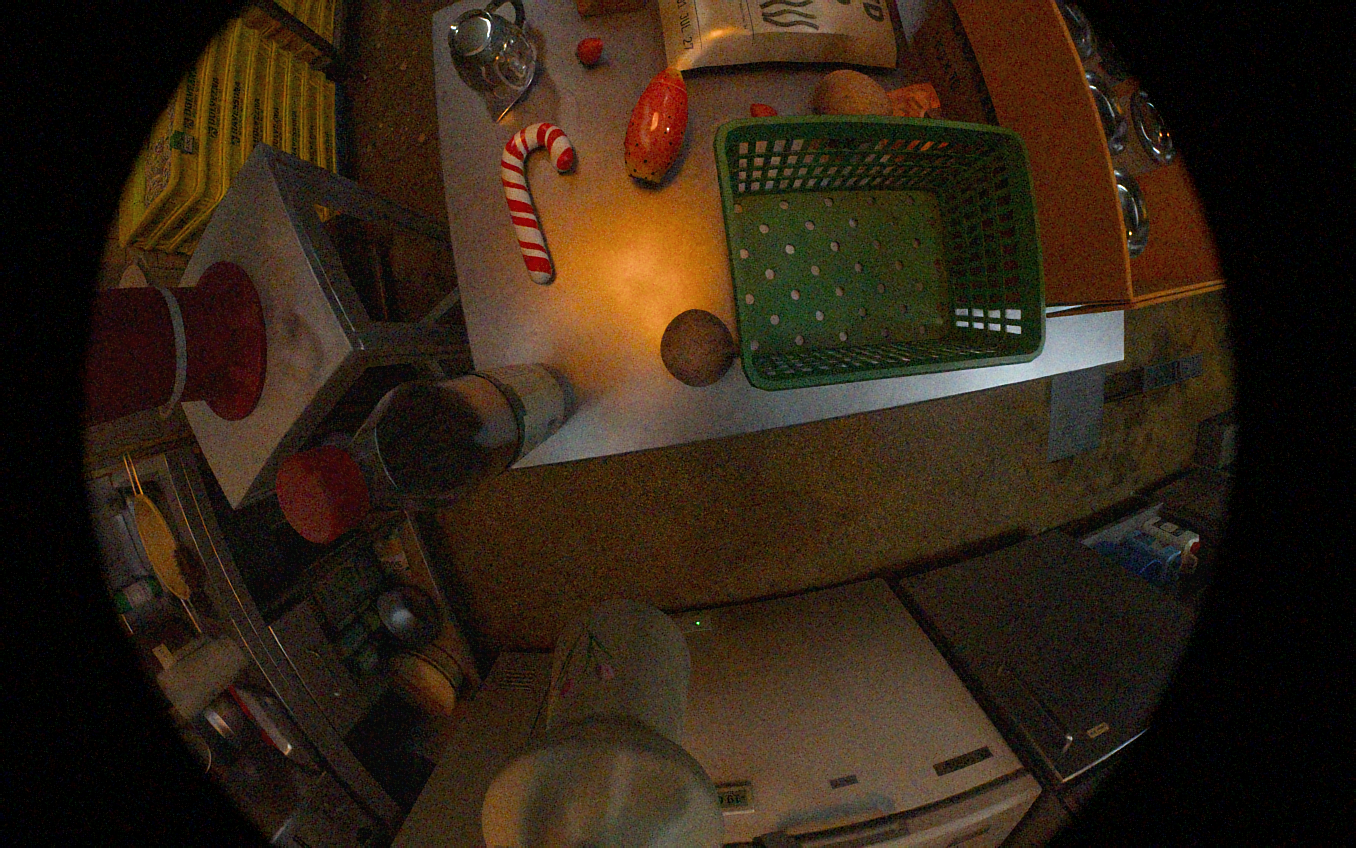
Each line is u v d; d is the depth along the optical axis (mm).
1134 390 1005
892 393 316
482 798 700
